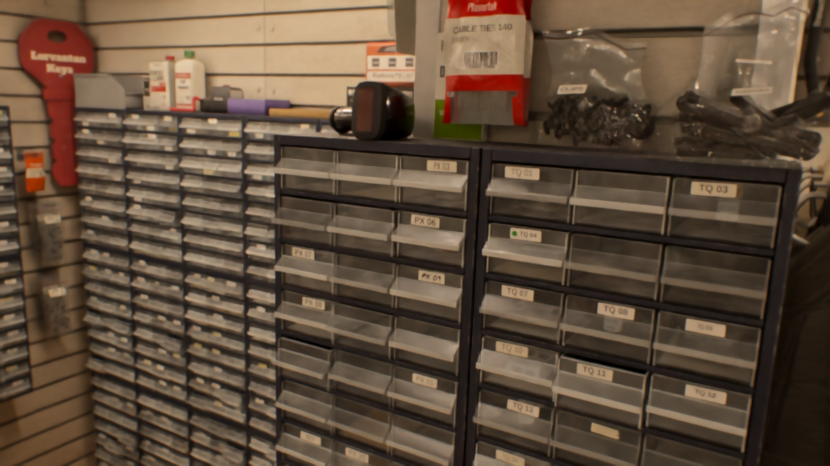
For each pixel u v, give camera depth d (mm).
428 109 899
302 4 2062
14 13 2406
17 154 2477
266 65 2176
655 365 648
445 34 774
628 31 761
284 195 874
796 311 766
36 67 2458
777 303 578
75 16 2606
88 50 2582
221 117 2112
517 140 840
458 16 765
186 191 2254
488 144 773
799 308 763
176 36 2379
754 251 583
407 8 984
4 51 2392
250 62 2211
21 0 2421
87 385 2862
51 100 2515
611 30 761
